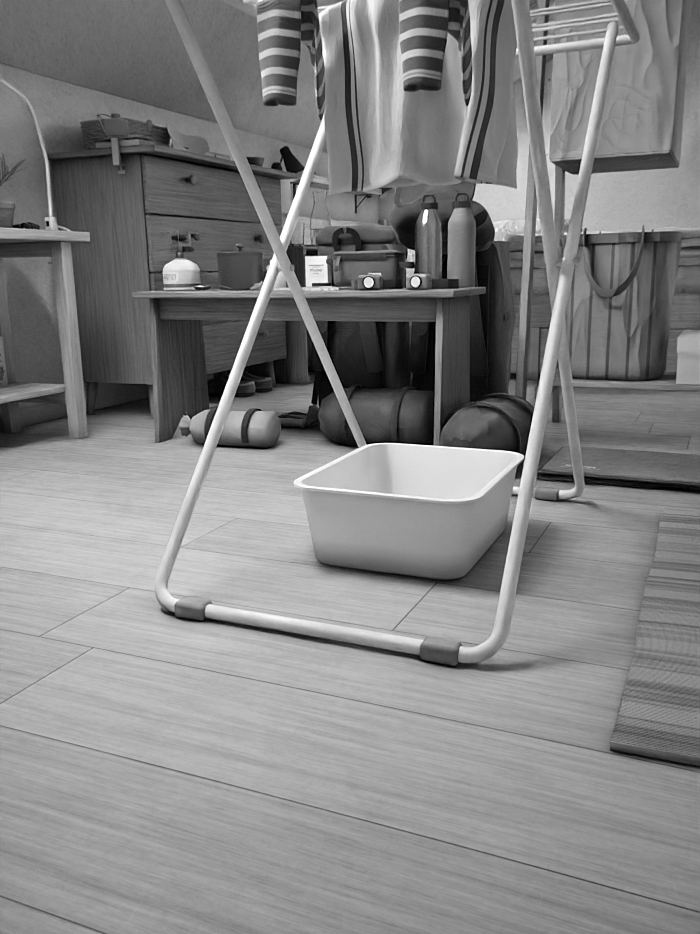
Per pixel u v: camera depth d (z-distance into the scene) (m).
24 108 2.683
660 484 1.850
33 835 0.749
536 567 1.383
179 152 2.691
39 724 0.931
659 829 0.742
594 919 0.642
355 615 1.204
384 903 0.661
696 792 0.793
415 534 1.317
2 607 1.259
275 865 0.704
